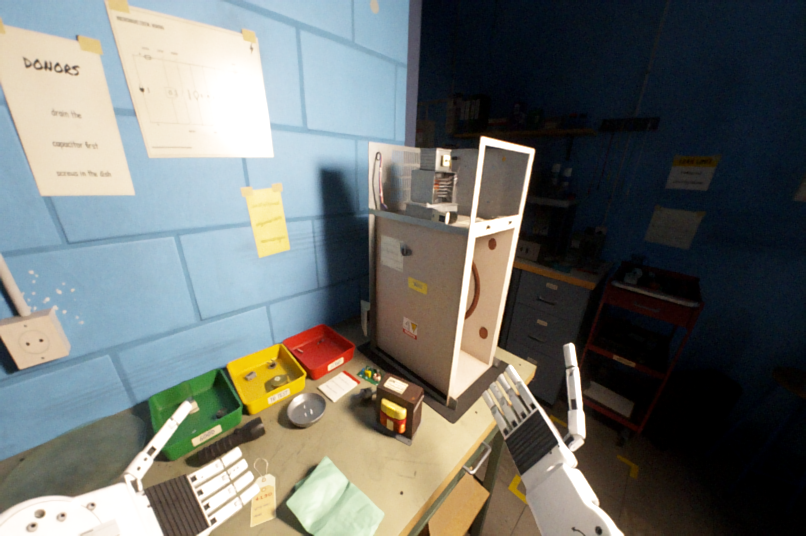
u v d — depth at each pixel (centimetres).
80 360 59.2
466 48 238.0
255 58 65.8
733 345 164.3
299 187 83.4
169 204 62.6
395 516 49.8
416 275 72.3
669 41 152.8
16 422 54.3
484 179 76.2
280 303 90.3
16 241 48.0
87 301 57.3
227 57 62.0
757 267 149.6
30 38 42.6
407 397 61.0
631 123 171.9
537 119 202.1
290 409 68.0
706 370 168.0
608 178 183.7
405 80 99.1
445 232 62.1
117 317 61.7
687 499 147.8
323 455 59.7
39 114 45.6
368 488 54.0
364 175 98.8
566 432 185.8
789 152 132.0
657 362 163.5
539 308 186.0
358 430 65.8
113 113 52.0
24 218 47.9
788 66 125.7
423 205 66.5
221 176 68.3
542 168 219.0
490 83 231.2
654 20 154.9
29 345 50.2
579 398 39.3
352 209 99.6
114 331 62.0
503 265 75.4
